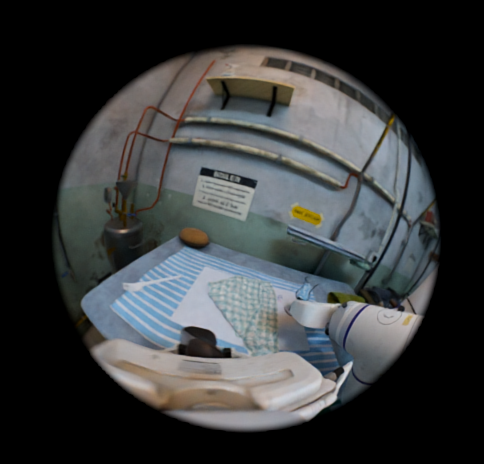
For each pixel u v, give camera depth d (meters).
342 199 0.658
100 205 0.516
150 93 0.391
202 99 0.542
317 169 0.630
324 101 0.450
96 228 0.523
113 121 0.306
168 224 0.857
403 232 0.612
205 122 0.587
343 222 0.647
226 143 0.610
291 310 0.270
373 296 0.647
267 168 0.672
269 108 0.536
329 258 0.786
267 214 0.754
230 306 0.361
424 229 0.520
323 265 0.807
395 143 0.398
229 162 0.685
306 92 0.448
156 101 0.496
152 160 0.717
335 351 0.264
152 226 0.883
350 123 0.471
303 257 0.807
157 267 0.430
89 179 0.358
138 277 0.346
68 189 0.223
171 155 0.698
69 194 0.240
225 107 0.562
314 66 0.306
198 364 0.076
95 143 0.280
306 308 0.228
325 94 0.422
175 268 0.468
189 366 0.070
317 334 0.337
